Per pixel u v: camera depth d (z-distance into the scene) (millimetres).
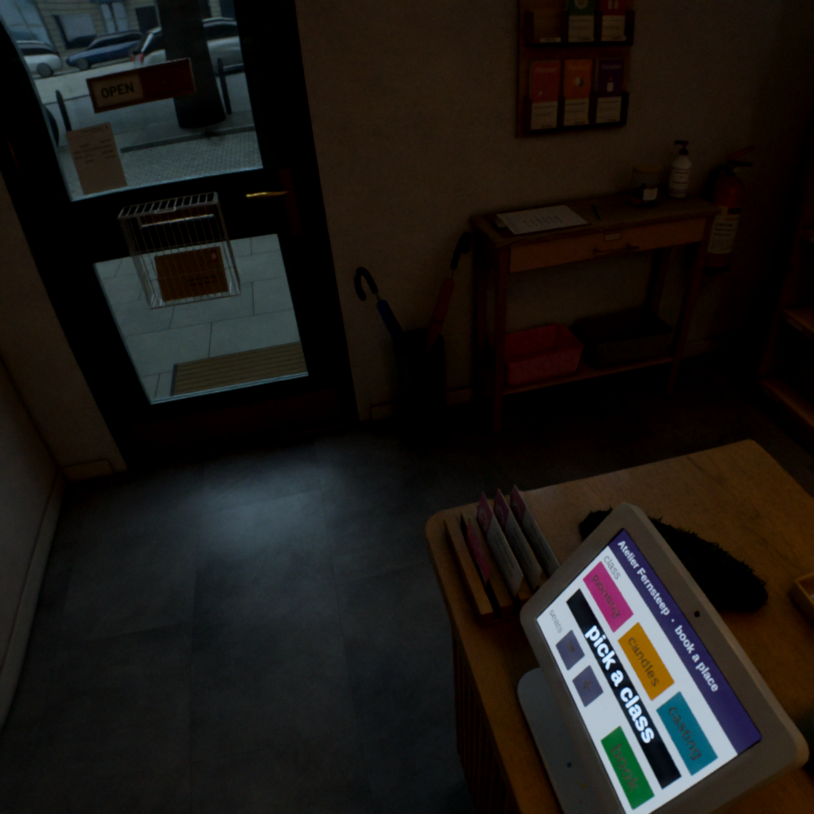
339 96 1780
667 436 2356
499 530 760
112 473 2380
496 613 736
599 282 2424
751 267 2575
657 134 2098
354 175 1932
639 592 531
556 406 2563
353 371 2385
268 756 1462
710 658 453
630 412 2495
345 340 2310
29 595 1835
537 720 623
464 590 775
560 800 552
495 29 1765
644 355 2401
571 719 546
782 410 2343
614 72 1887
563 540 831
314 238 2101
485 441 2403
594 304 2484
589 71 1878
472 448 2373
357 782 1400
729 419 2414
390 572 1907
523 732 624
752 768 391
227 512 2176
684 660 472
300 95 1767
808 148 2245
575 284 2400
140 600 1879
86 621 1816
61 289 1925
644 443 2332
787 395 2325
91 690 1616
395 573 1903
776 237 2508
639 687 500
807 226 2011
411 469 2295
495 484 2199
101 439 2287
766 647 672
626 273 2430
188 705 1582
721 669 439
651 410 2497
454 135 1934
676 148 2148
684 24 1869
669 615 498
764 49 1981
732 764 403
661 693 479
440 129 1912
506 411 2557
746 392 2552
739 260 2535
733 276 2580
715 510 856
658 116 2056
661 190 2212
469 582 749
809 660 649
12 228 1745
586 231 1952
